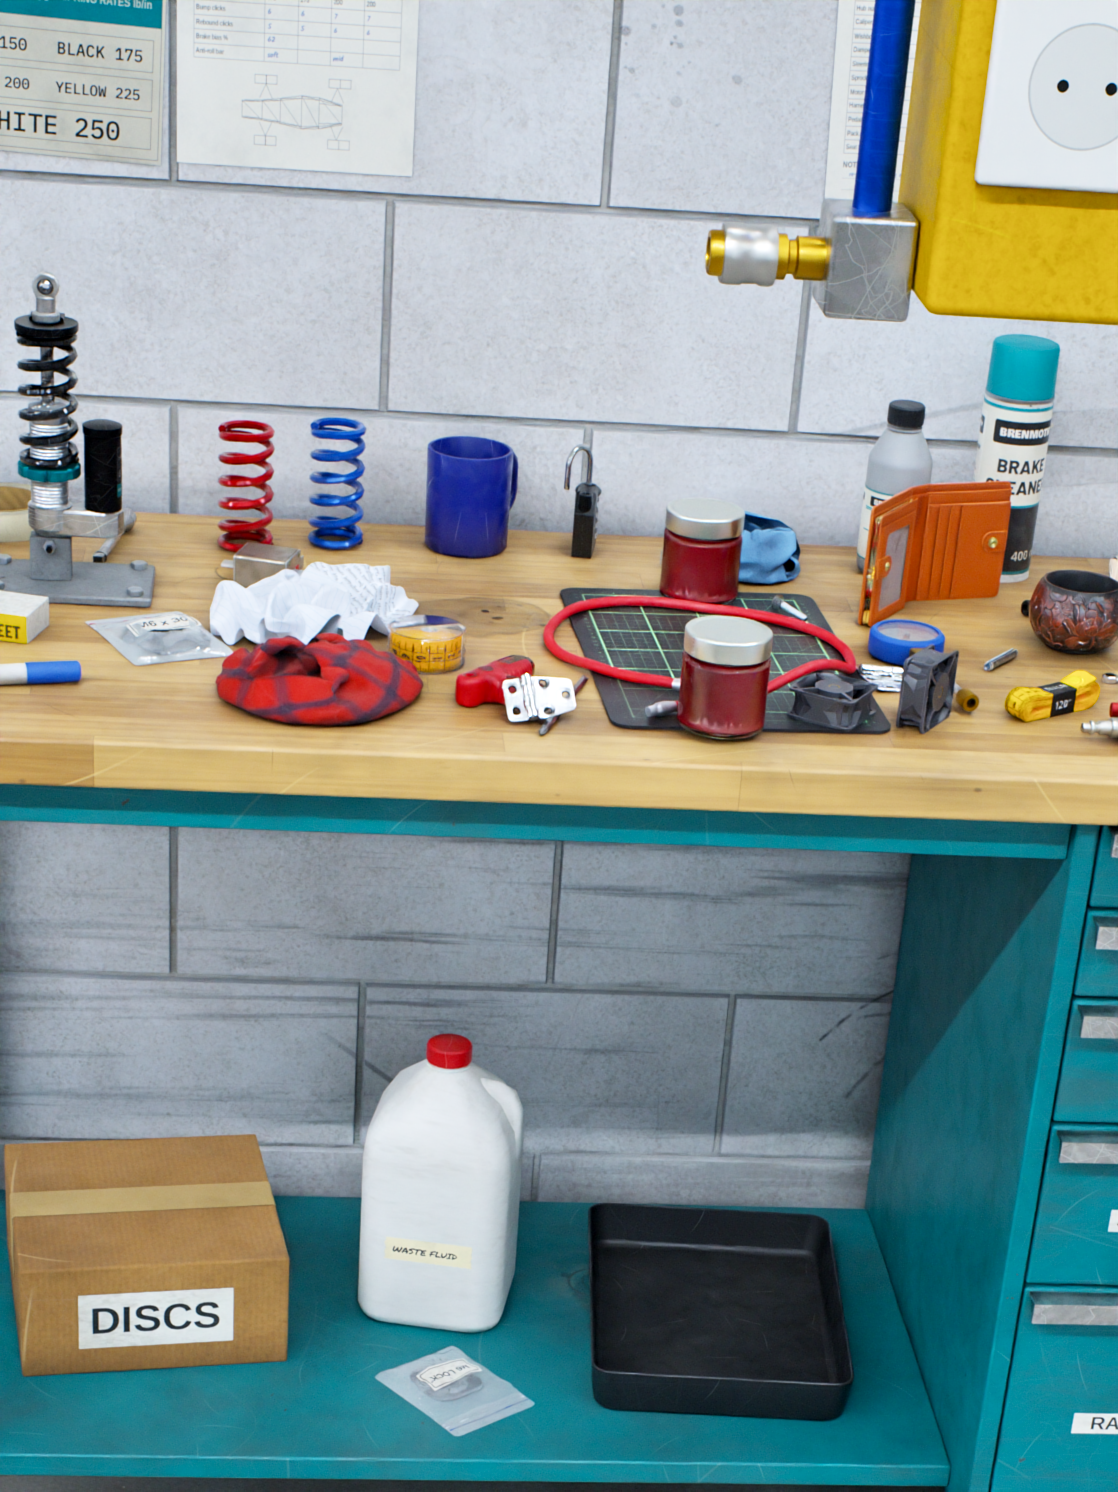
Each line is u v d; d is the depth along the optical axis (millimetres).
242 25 2694
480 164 2775
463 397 2883
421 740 2422
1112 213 1303
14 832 3069
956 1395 2900
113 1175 3037
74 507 2647
